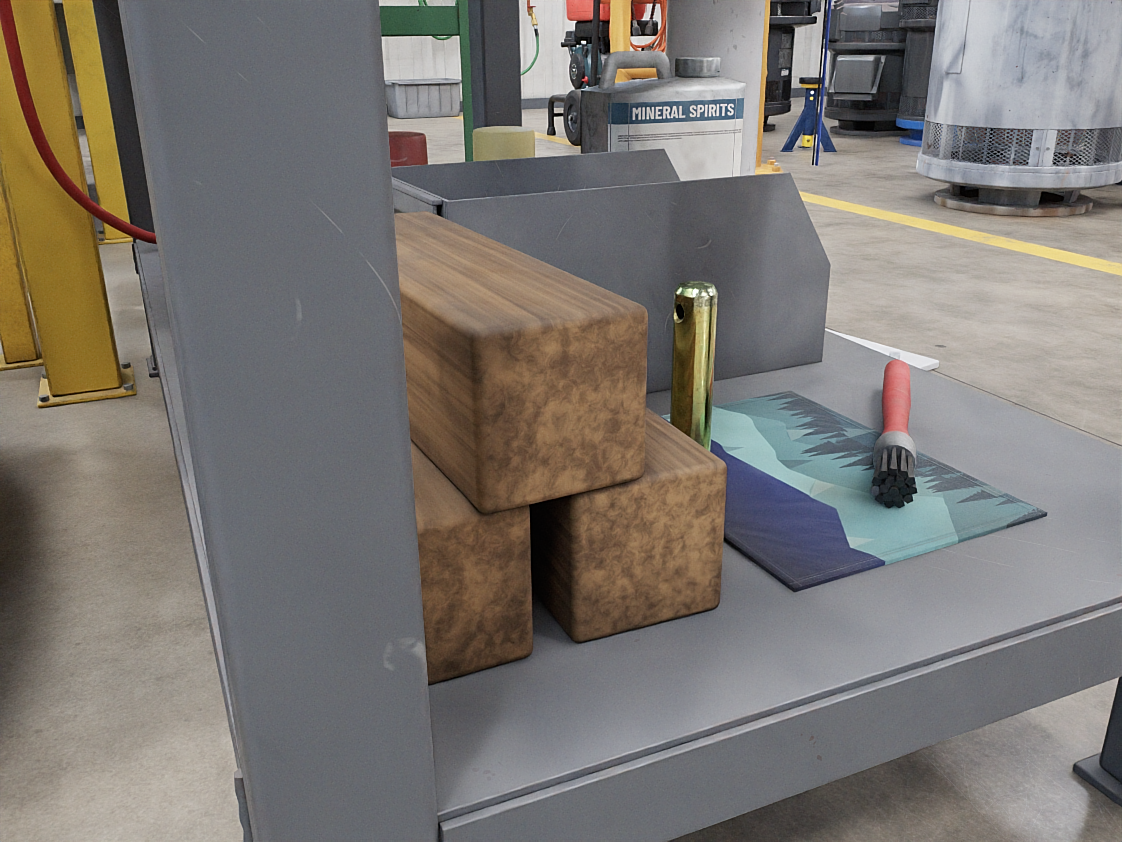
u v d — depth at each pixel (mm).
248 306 302
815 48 7514
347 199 303
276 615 340
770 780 476
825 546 602
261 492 323
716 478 510
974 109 2776
